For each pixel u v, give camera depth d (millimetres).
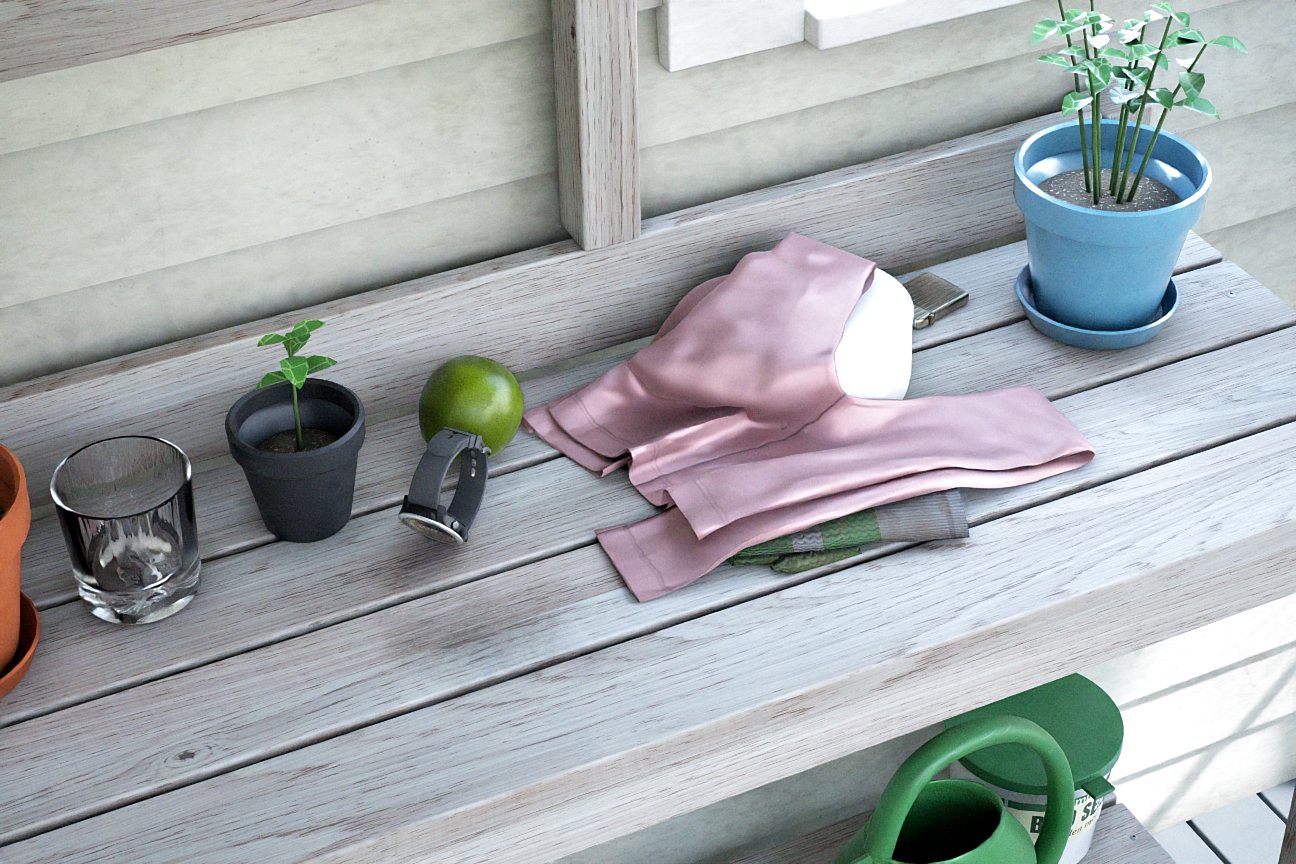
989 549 1477
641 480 1538
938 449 1542
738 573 1461
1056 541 1483
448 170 1587
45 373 1538
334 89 1524
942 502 1491
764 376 1552
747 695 1369
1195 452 1568
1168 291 1694
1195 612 1529
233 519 1515
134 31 1377
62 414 1496
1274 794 2480
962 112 1775
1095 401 1608
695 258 1661
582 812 1366
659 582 1449
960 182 1735
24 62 1357
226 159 1513
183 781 1322
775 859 2063
